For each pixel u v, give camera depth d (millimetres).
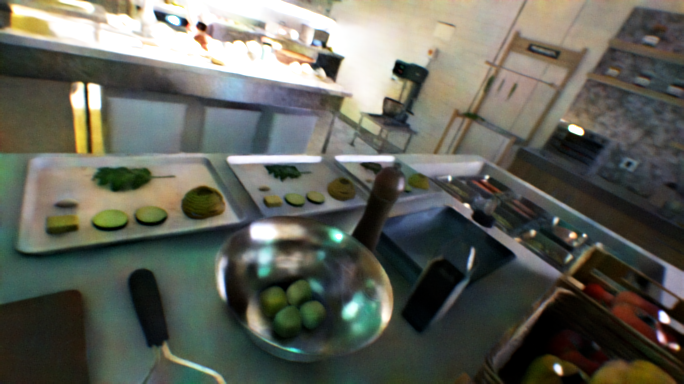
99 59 1349
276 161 797
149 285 360
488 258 706
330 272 468
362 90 4549
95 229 431
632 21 2307
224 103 2004
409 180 963
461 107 3421
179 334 348
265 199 615
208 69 1613
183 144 2276
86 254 396
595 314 442
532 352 495
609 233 1224
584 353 410
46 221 400
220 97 1774
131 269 399
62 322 305
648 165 2298
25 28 1218
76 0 1440
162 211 496
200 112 1904
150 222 467
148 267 411
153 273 405
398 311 490
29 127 1403
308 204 675
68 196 467
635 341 411
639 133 2325
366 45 4428
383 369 393
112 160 564
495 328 527
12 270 345
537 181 2395
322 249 474
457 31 3390
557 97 2703
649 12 2232
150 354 320
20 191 447
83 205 462
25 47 1188
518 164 2492
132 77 1462
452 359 441
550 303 479
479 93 3258
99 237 422
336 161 914
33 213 418
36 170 489
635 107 2331
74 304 325
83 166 537
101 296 355
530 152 2402
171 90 1598
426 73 3588
